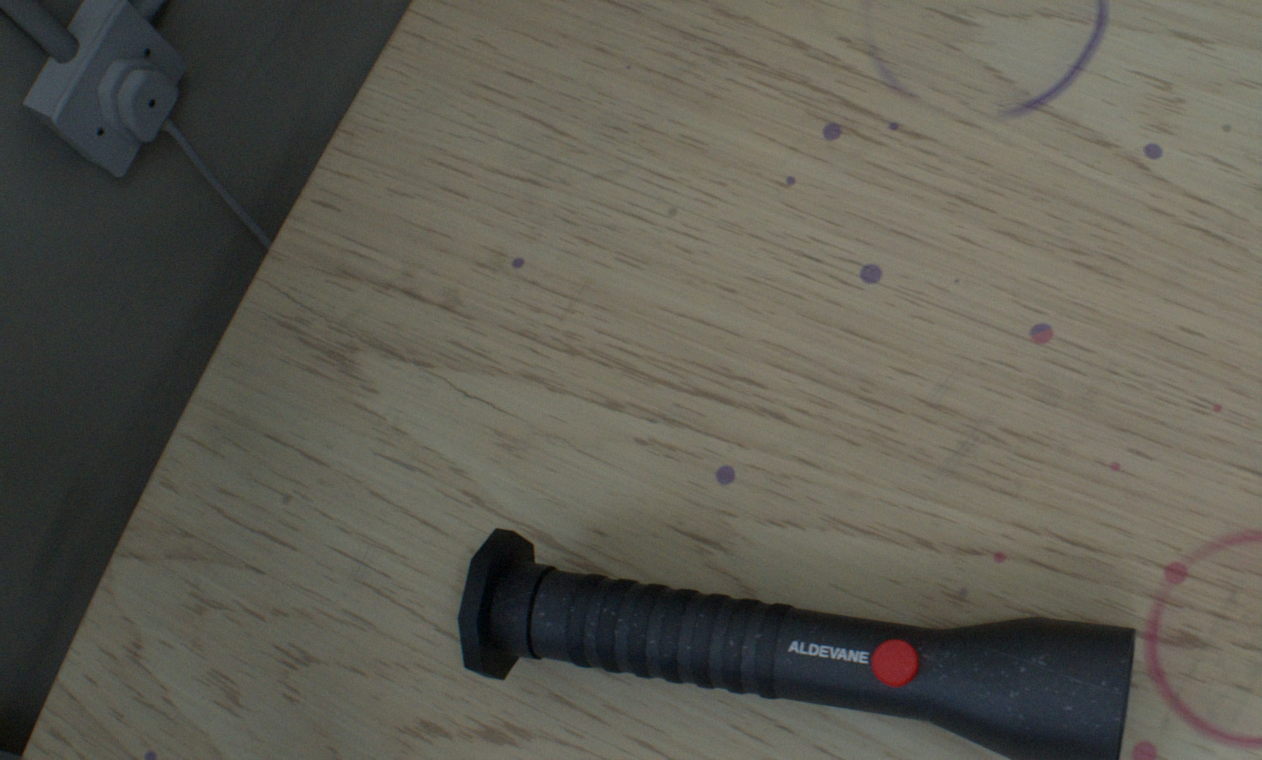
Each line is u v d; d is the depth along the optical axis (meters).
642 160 0.489
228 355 0.472
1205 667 0.438
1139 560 0.447
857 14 0.503
